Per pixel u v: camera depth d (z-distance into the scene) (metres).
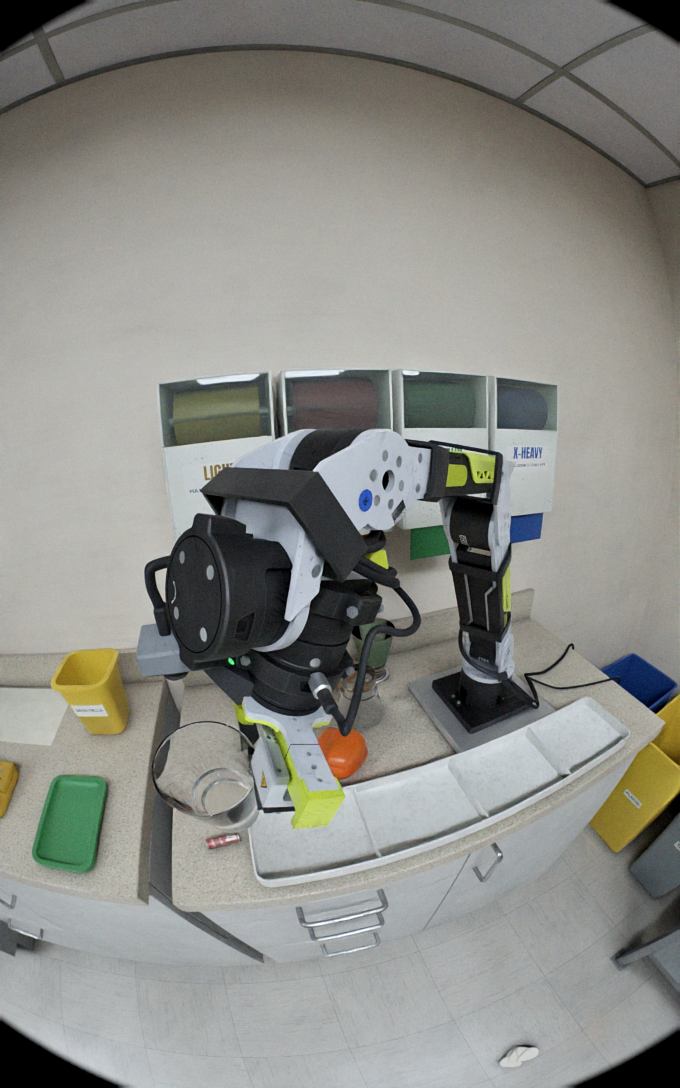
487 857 0.460
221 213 0.474
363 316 0.606
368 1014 0.398
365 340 0.621
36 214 0.346
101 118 0.287
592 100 0.318
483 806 0.418
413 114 0.455
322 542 0.160
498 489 0.347
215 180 0.443
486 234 0.600
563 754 0.478
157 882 0.320
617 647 1.173
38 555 0.565
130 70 0.227
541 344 0.712
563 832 0.564
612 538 0.963
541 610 0.950
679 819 0.559
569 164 0.560
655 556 1.083
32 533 0.550
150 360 0.533
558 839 0.578
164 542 0.634
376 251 0.568
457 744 0.528
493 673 0.545
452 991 0.448
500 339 0.684
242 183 0.459
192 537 0.163
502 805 0.413
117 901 0.249
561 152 0.542
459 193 0.554
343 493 0.176
